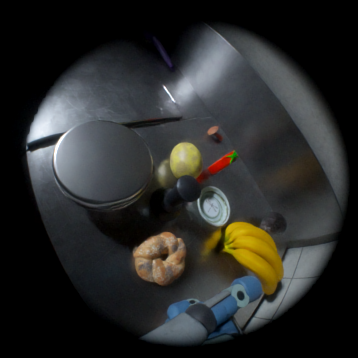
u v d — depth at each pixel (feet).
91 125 0.684
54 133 0.744
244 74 1.307
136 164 0.731
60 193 0.694
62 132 0.772
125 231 0.793
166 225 0.927
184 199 0.677
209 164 1.363
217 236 1.091
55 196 0.676
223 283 0.959
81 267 0.621
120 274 0.696
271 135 1.350
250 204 1.442
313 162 1.158
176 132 1.307
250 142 1.531
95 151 0.649
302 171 1.252
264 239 1.015
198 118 1.576
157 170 1.052
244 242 0.920
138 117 1.105
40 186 0.650
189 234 0.982
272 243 1.028
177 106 1.468
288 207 1.459
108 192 0.612
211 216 1.100
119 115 1.023
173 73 1.709
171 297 0.767
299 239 1.465
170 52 1.818
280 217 1.239
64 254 0.604
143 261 0.716
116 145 0.715
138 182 0.699
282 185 1.436
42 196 0.641
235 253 0.900
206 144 1.458
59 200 0.680
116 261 0.712
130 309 0.647
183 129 1.372
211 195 1.180
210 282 0.917
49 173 0.696
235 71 1.355
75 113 0.855
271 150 1.401
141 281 0.730
